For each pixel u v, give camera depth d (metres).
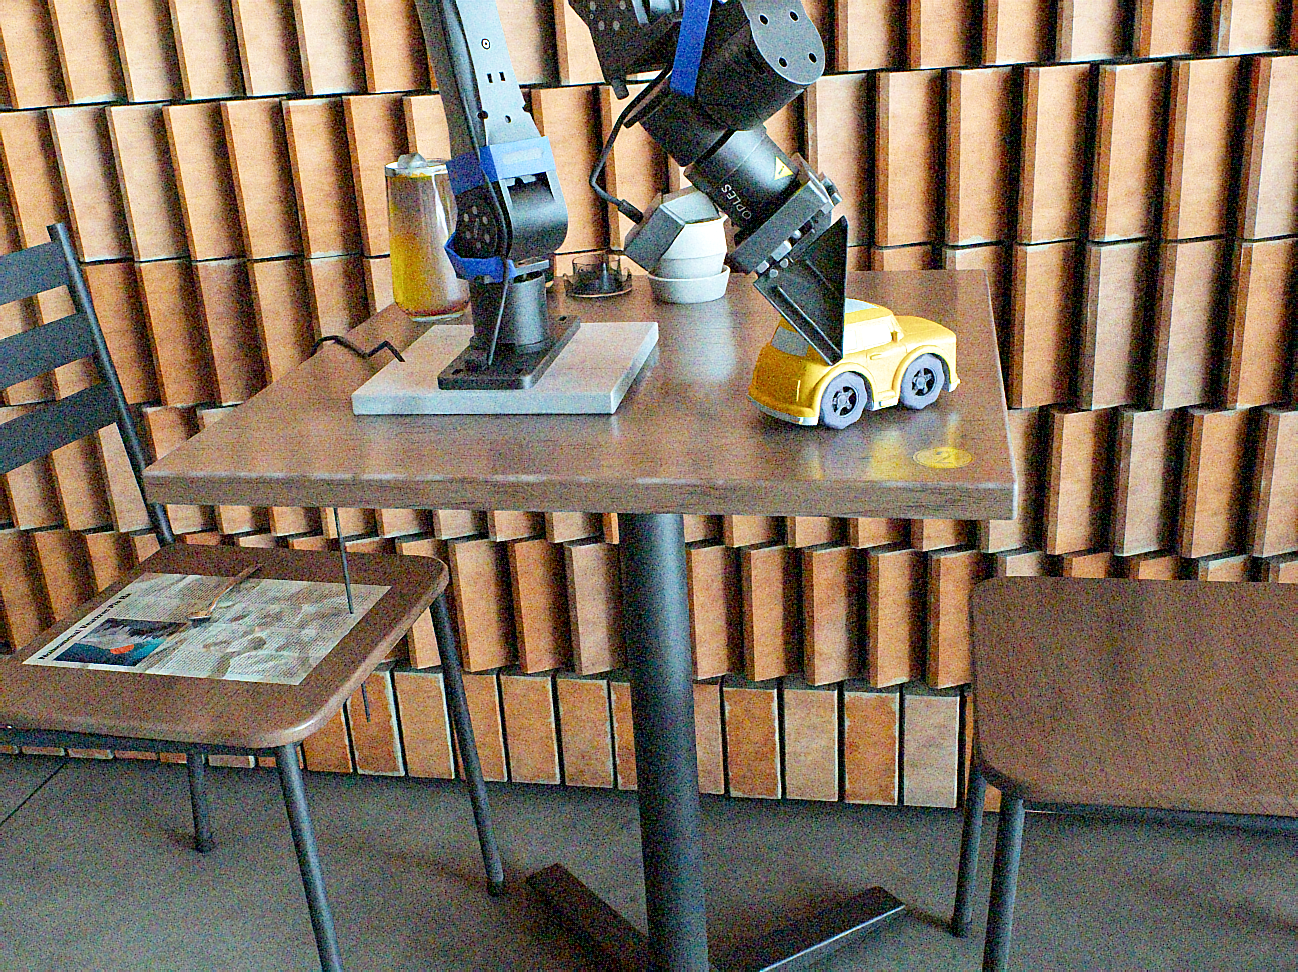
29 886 1.733
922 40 1.410
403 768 1.899
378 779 1.915
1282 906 1.560
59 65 1.625
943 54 1.422
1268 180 1.401
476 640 1.789
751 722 1.760
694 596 1.699
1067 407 1.550
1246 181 1.407
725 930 1.577
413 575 1.467
